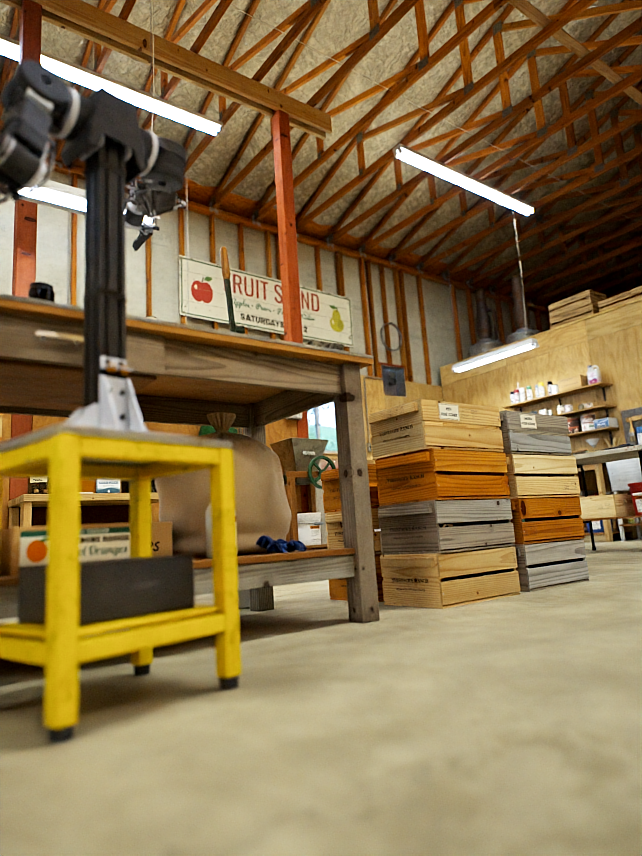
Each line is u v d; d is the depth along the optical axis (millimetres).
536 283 10723
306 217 7957
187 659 1456
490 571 2416
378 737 812
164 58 4891
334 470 2627
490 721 847
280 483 2175
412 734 815
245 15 5698
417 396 9056
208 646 1619
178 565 1152
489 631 1561
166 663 1423
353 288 8796
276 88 6363
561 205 9308
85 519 3835
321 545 4395
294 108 5669
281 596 2879
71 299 6237
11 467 1060
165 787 692
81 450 975
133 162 1357
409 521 2210
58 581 910
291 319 5186
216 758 774
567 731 787
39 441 996
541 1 6256
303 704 997
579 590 2319
